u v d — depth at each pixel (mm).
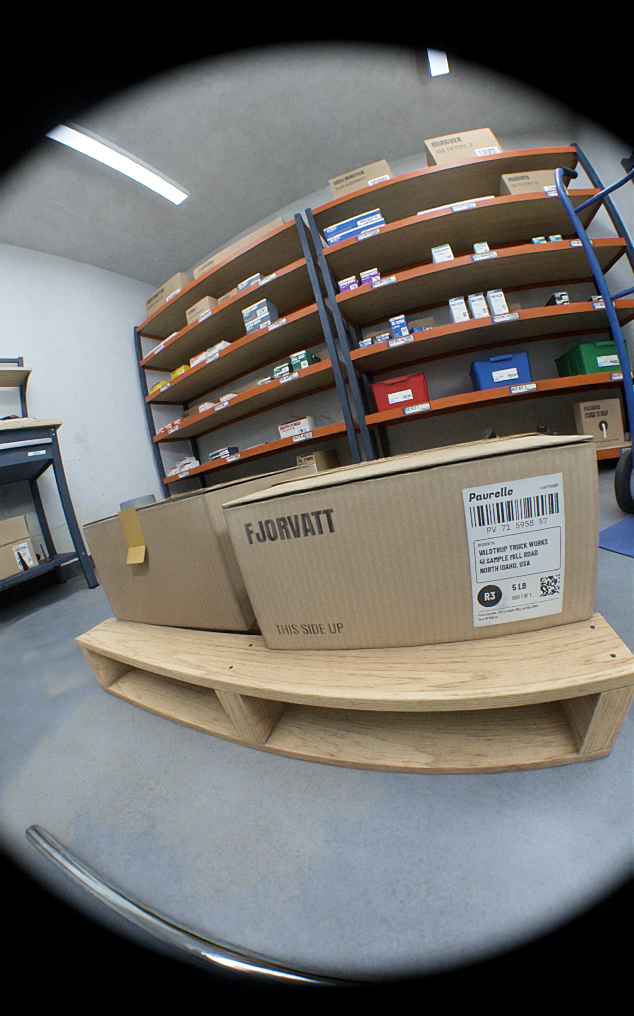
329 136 1124
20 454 937
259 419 2418
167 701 384
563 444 203
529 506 216
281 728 316
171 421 2601
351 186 1217
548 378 1546
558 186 413
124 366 2109
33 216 884
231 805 223
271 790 241
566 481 203
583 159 635
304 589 289
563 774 172
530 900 81
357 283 1425
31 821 146
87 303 1704
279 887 135
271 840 182
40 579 1394
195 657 328
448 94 731
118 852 148
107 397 1968
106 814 190
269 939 88
